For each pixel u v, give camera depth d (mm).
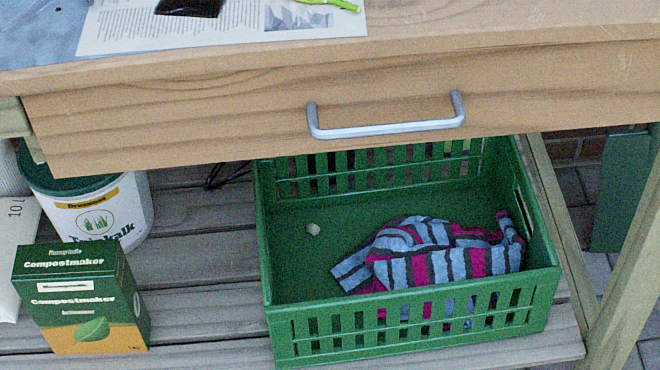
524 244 1191
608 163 1426
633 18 652
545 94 737
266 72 688
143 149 743
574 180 1686
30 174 1187
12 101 684
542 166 1436
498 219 1263
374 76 703
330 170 1367
